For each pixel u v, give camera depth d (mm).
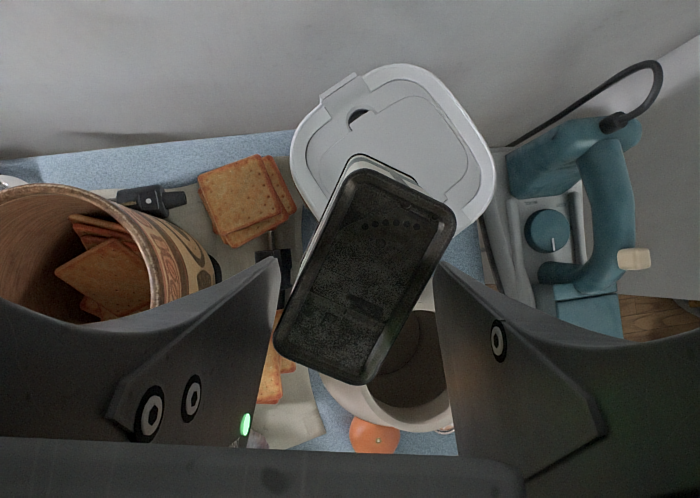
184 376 73
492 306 90
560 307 403
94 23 319
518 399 74
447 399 322
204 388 82
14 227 278
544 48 460
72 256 372
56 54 353
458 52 445
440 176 304
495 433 86
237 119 557
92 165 442
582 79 566
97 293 341
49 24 313
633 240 349
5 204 249
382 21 369
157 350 65
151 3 305
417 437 468
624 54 500
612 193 345
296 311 138
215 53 386
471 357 102
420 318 453
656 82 301
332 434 459
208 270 392
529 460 70
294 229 459
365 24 370
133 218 259
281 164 459
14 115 456
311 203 292
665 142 532
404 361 462
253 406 121
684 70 493
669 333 1446
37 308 331
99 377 51
